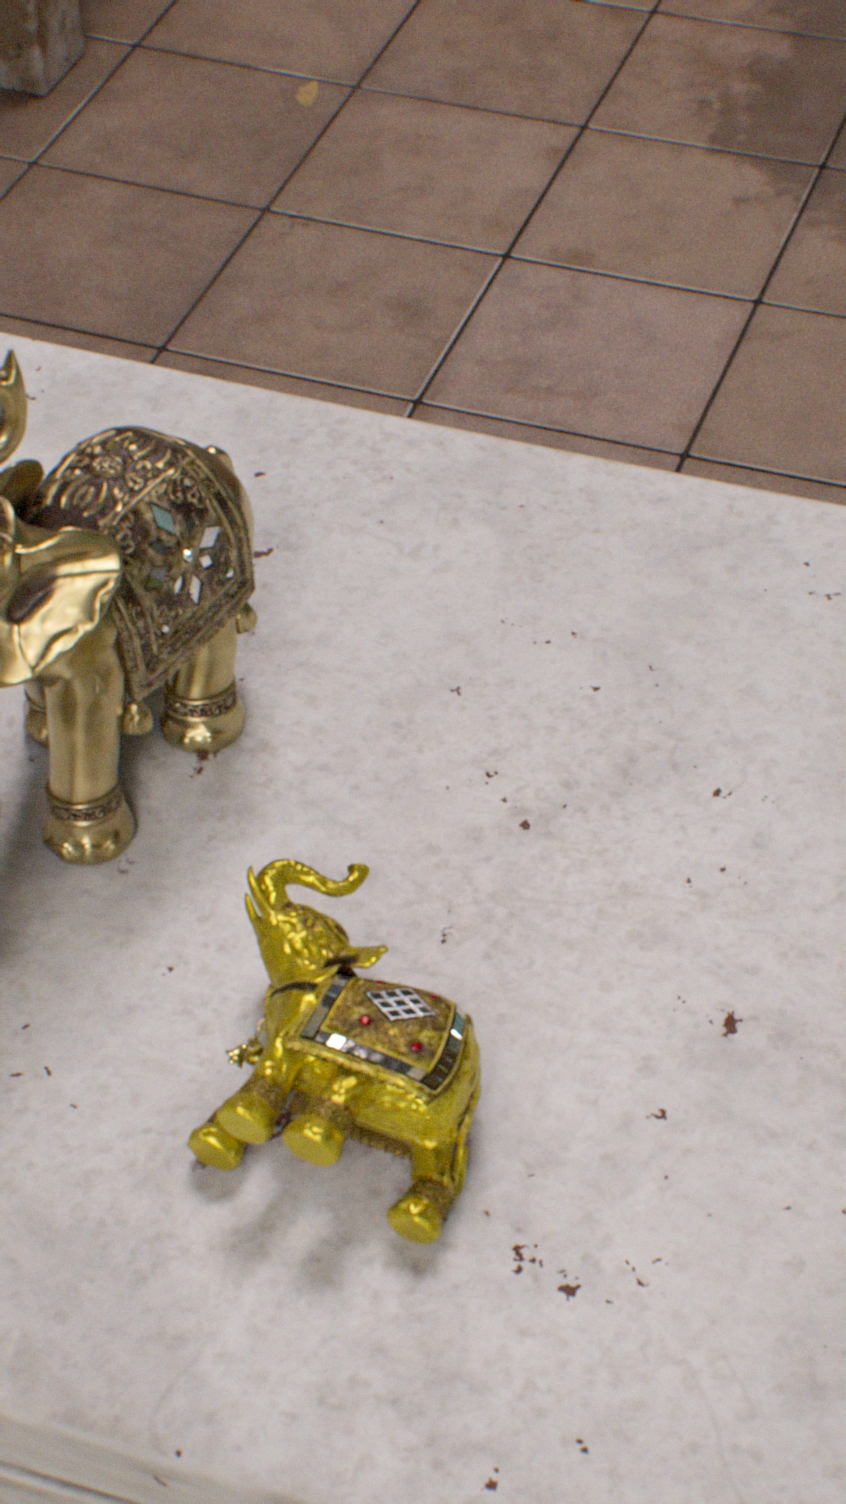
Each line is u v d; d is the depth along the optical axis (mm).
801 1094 869
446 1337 799
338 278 2750
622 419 2564
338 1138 802
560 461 1132
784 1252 822
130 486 908
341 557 1083
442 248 2792
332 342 2663
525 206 2853
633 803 973
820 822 965
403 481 1122
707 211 2843
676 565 1078
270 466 1130
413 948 919
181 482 919
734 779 983
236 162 2920
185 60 3085
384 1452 770
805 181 2886
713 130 2968
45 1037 889
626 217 2836
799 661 1033
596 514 1104
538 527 1098
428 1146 829
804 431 2547
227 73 3064
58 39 3015
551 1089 871
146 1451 772
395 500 1112
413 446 1140
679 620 1052
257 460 1133
